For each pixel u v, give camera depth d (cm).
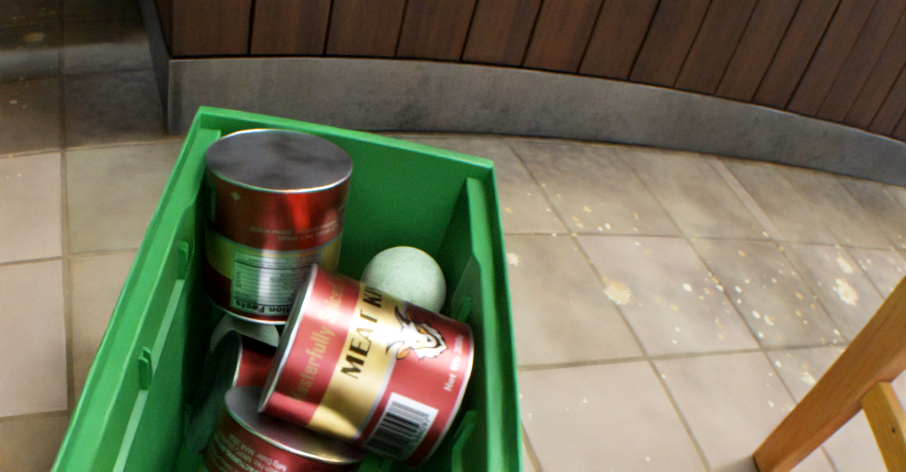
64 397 63.5
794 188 97.8
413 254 46.6
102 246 74.7
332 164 44.1
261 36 77.4
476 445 36.6
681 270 79.9
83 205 78.5
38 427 61.5
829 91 88.3
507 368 36.9
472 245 43.2
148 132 87.4
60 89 93.7
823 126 94.3
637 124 93.1
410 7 76.1
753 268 82.2
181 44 76.9
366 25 77.6
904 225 98.1
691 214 87.7
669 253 81.6
